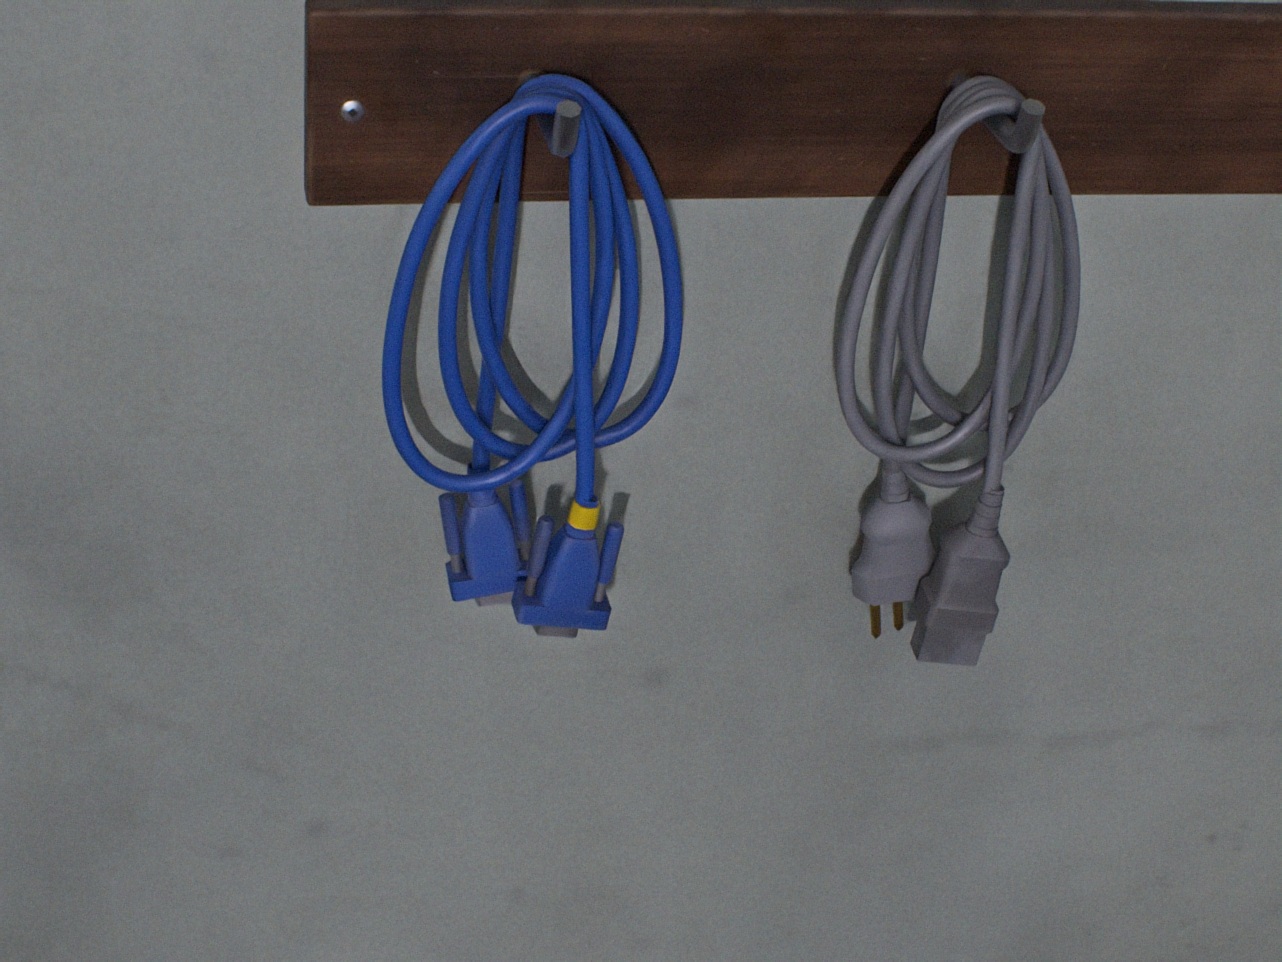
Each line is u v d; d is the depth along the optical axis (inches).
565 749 38.65
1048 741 40.47
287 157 32.89
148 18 31.55
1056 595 39.00
